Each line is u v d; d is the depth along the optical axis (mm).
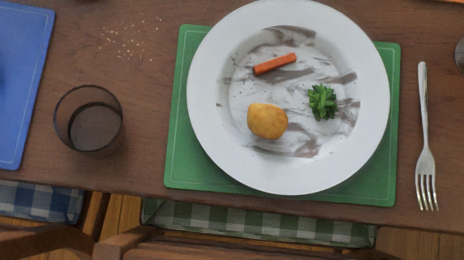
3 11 987
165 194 948
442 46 1004
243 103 965
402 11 1013
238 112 962
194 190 948
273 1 977
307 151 954
